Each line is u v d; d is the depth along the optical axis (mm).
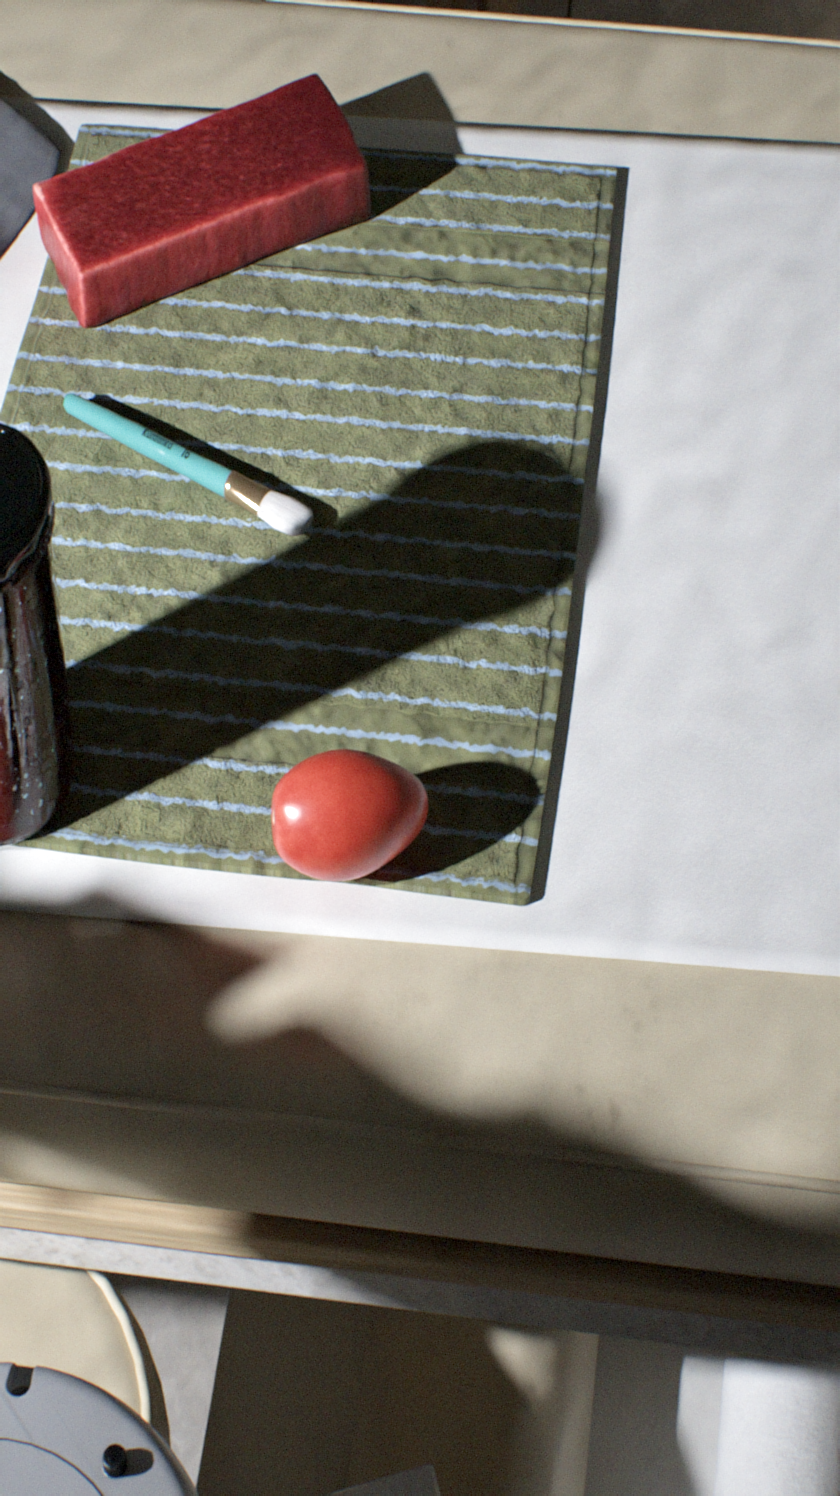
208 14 1876
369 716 1541
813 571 1596
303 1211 1446
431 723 1537
